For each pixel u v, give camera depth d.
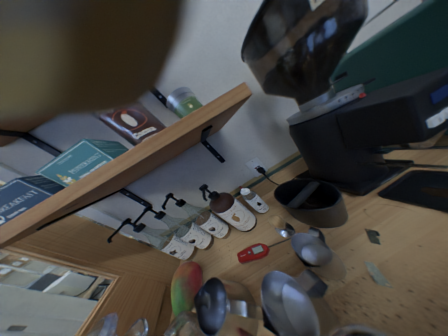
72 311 0.601
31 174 0.314
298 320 0.178
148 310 0.321
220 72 0.328
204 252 0.396
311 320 0.172
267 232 0.338
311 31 0.161
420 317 0.137
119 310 0.283
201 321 0.181
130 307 0.300
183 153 0.382
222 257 0.343
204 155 0.400
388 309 0.150
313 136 0.267
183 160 0.390
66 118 0.291
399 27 0.209
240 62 0.330
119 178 0.178
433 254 0.168
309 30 0.161
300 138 0.298
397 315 0.144
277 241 0.300
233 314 0.177
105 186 0.175
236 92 0.144
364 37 0.381
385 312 0.150
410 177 0.267
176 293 0.260
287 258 0.257
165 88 0.313
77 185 0.141
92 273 0.310
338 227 0.257
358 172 0.281
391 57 0.238
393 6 0.368
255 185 0.484
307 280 0.160
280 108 0.402
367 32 0.378
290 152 0.474
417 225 0.200
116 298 0.294
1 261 1.301
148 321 0.305
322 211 0.222
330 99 0.229
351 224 0.250
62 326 0.556
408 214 0.217
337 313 0.167
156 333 0.305
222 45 0.308
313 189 0.288
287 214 0.355
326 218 0.237
